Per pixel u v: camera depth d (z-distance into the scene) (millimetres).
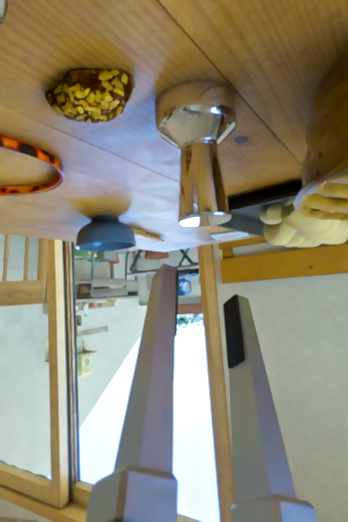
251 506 107
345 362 1236
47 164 330
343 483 1218
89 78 198
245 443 120
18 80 206
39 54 186
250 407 124
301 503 104
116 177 378
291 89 235
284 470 111
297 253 1317
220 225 581
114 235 522
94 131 273
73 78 196
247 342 140
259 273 1396
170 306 131
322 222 461
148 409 100
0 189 379
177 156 333
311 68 215
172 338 121
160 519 82
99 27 170
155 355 113
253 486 110
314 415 1282
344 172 182
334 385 1251
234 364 139
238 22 174
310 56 203
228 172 389
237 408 130
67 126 262
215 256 1552
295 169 396
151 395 103
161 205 509
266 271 1380
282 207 477
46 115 245
